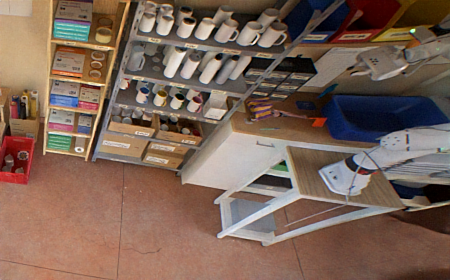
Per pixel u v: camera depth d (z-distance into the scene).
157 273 2.303
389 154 1.429
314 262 2.293
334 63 1.824
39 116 2.915
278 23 1.448
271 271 2.267
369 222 2.453
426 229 2.421
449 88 1.935
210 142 2.221
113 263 2.358
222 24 1.467
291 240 2.387
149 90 2.005
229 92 1.748
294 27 1.563
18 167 2.799
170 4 1.586
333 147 1.844
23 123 2.702
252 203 2.299
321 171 1.648
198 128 2.292
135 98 2.096
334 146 1.835
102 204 2.612
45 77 2.511
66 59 2.018
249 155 2.081
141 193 2.653
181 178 2.717
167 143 2.339
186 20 1.517
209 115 1.978
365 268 2.268
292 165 1.695
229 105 1.979
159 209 2.571
